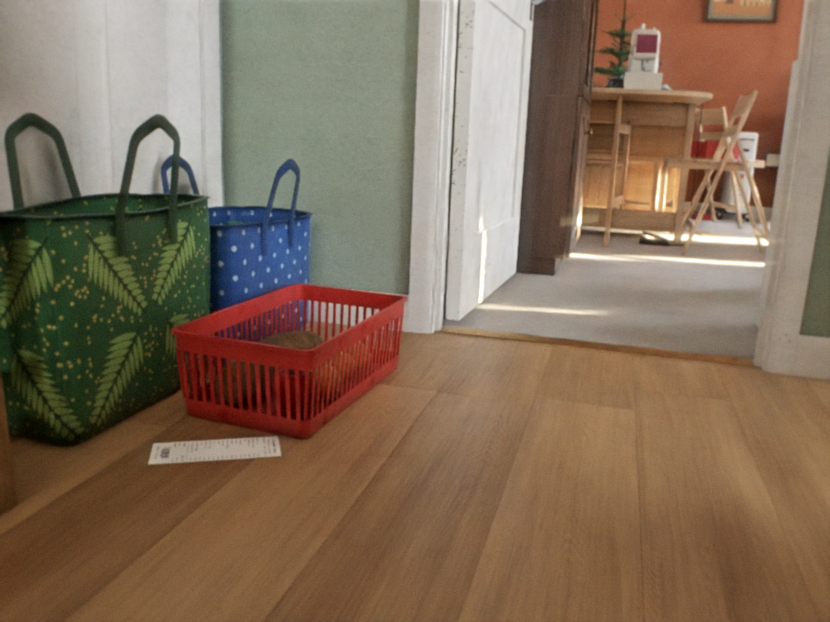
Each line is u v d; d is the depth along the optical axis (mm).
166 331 1265
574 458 1122
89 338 1081
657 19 5130
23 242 1004
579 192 2880
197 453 1086
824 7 1394
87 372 1084
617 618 740
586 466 1095
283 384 1181
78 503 924
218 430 1175
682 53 5135
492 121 2052
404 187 1745
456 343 1730
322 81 1742
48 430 1076
